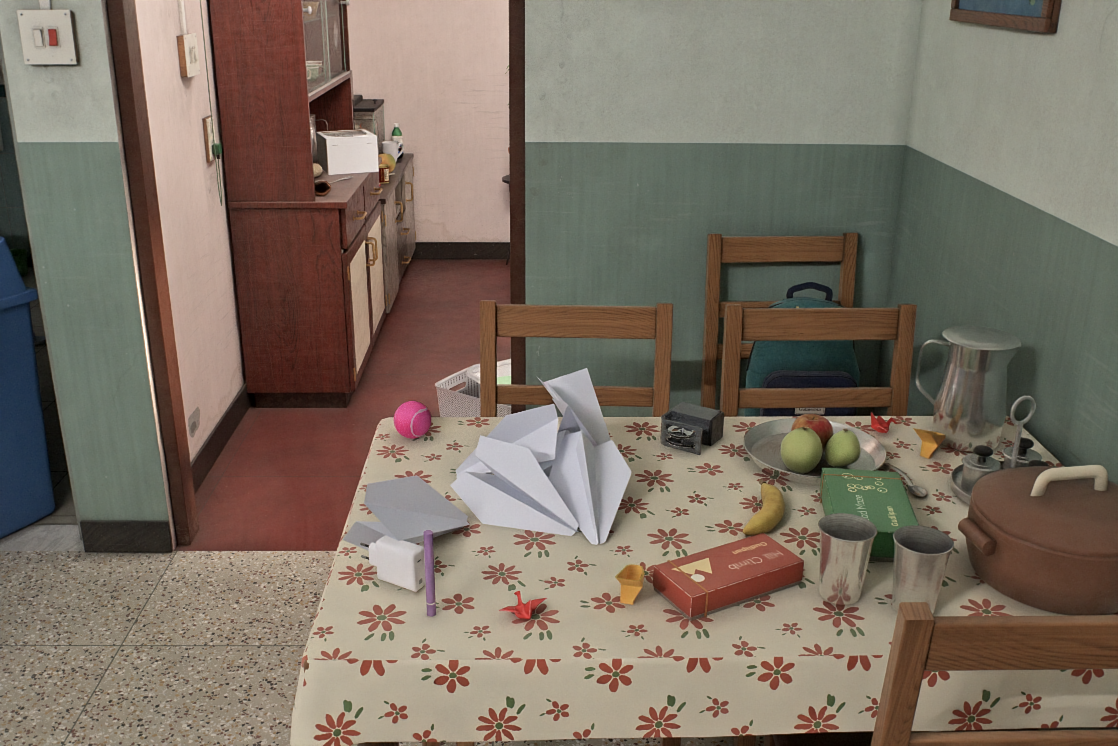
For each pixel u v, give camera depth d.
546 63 2.540
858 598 1.416
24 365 2.960
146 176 2.661
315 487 3.359
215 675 2.460
